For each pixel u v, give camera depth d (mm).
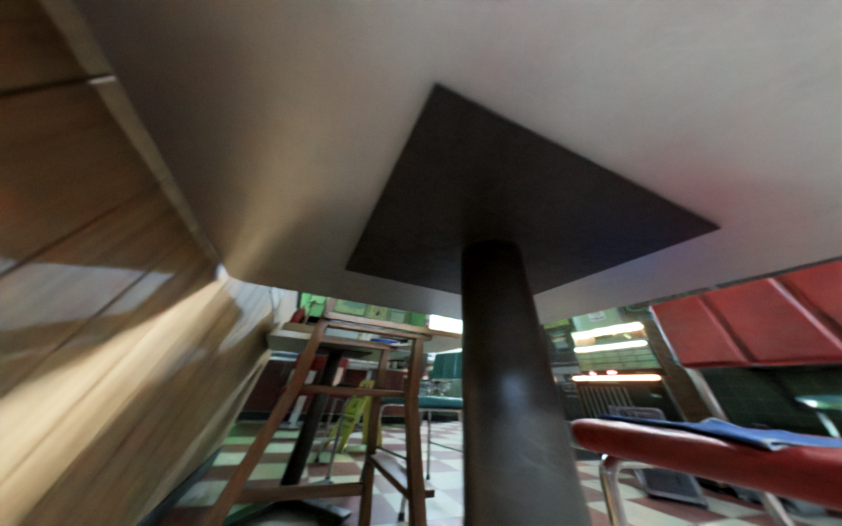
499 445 153
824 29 119
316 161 209
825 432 1539
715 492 1477
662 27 122
